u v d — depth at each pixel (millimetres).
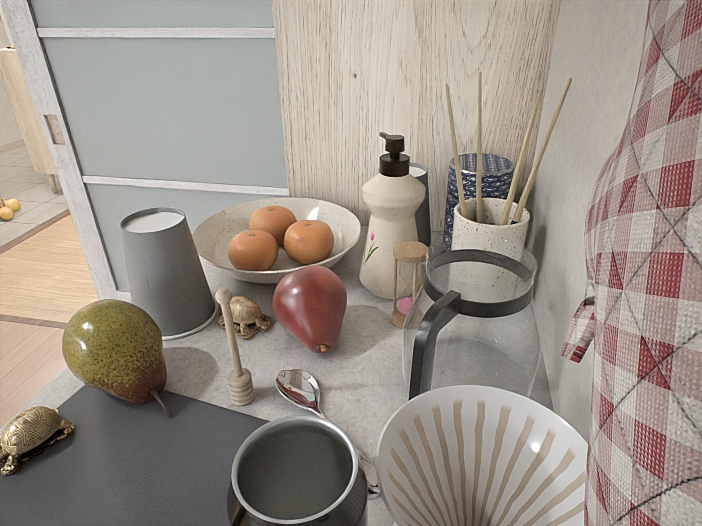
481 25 553
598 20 370
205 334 493
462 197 473
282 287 458
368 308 528
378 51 590
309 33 596
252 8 1200
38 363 1790
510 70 570
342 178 680
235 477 214
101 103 1413
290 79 628
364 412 400
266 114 1326
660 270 122
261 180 1428
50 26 1330
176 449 367
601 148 333
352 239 597
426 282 377
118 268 1715
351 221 635
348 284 571
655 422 120
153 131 1422
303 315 441
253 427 385
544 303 472
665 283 120
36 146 3098
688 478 110
